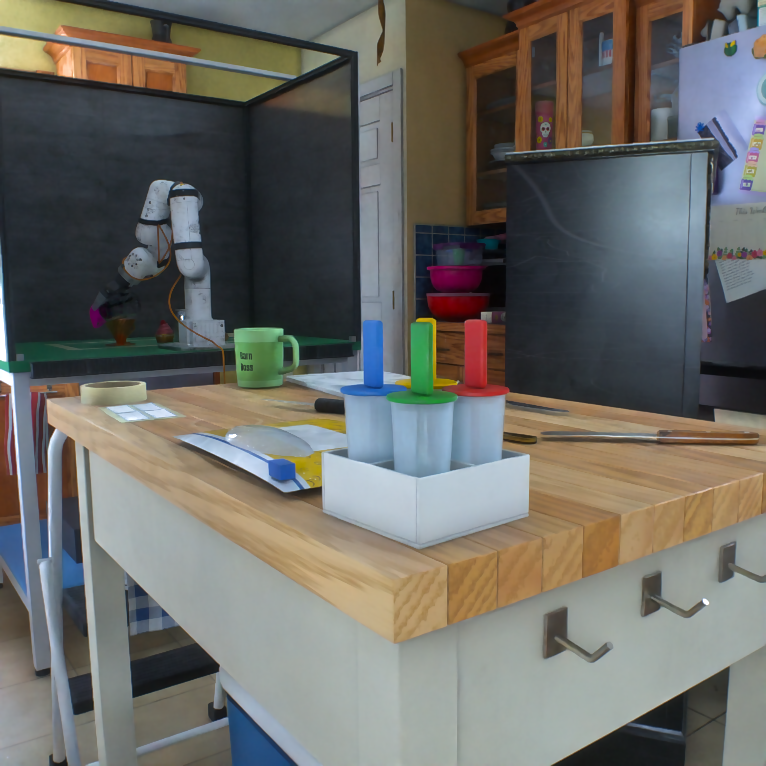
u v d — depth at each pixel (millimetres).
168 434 842
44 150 2676
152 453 743
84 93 2736
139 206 2899
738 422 1777
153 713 1878
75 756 1340
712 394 2296
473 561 445
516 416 942
